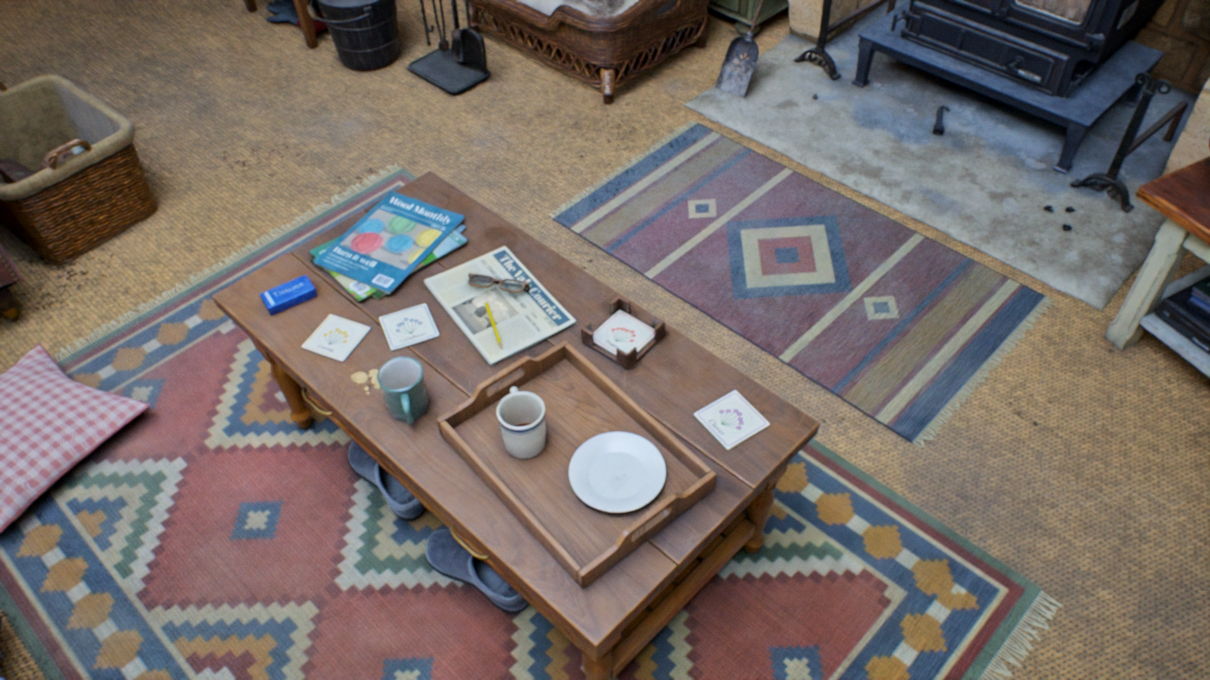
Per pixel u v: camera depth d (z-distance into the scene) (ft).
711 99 10.722
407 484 6.743
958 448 7.402
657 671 6.215
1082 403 7.678
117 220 9.353
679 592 6.115
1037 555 6.747
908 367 7.968
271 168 10.132
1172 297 7.658
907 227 9.195
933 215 9.240
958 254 8.914
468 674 6.233
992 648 6.267
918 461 7.327
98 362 8.233
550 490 5.434
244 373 8.103
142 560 6.879
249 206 9.695
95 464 7.481
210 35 12.115
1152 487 7.113
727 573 6.691
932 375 7.901
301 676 6.252
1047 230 9.044
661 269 8.873
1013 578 6.610
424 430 5.784
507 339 6.241
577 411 5.827
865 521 6.954
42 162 9.668
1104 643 6.288
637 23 10.293
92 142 9.844
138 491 7.294
